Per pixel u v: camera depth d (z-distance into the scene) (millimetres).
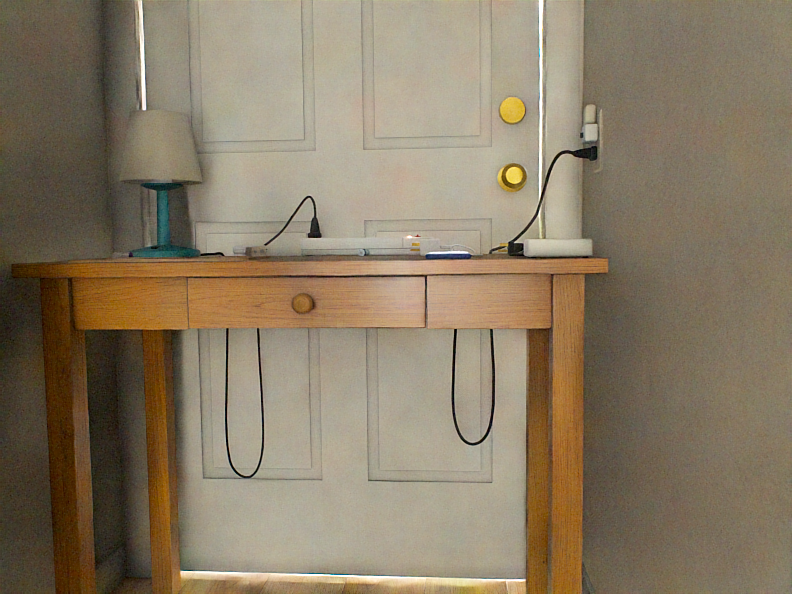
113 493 1746
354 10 1662
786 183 626
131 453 1762
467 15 1644
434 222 1692
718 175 788
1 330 1320
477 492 1727
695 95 863
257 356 1747
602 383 1424
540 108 1663
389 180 1686
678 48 927
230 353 1752
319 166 1697
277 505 1770
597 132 1423
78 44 1594
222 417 1766
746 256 713
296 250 1719
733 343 748
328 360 1731
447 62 1656
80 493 1262
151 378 1633
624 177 1229
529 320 1178
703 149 836
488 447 1723
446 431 1723
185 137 1518
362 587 1720
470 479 1733
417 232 1692
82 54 1611
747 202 710
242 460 1770
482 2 1644
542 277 1171
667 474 986
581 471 1178
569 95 1612
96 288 1234
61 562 1265
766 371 669
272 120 1699
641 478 1125
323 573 1774
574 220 1632
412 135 1675
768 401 665
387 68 1668
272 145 1709
